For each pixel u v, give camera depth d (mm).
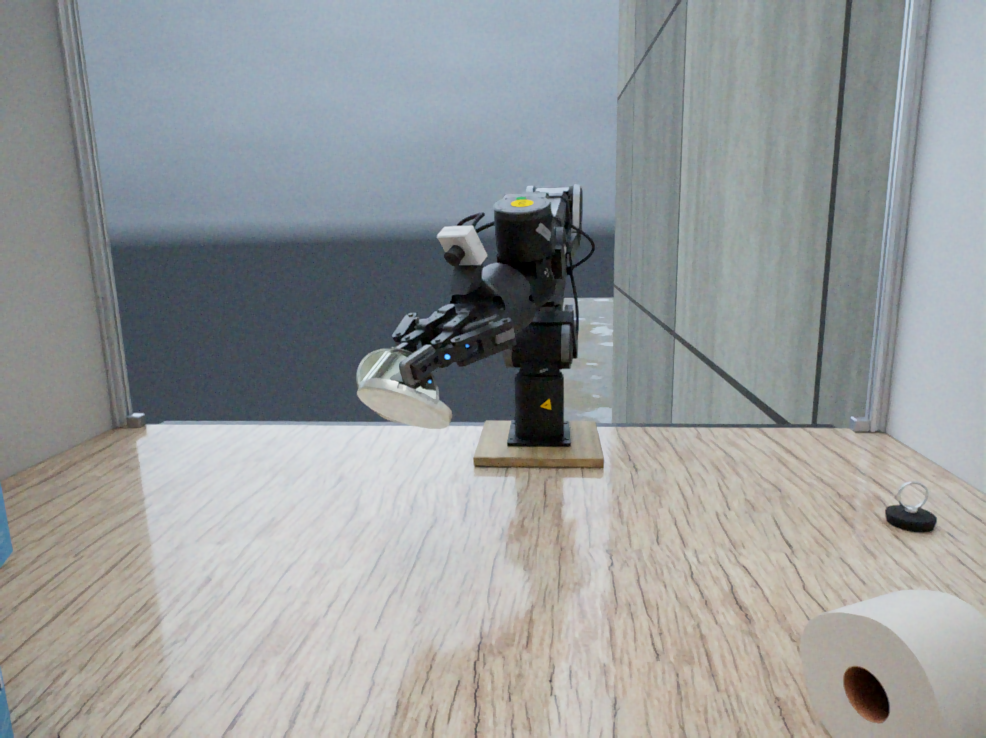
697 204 5259
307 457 863
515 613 507
